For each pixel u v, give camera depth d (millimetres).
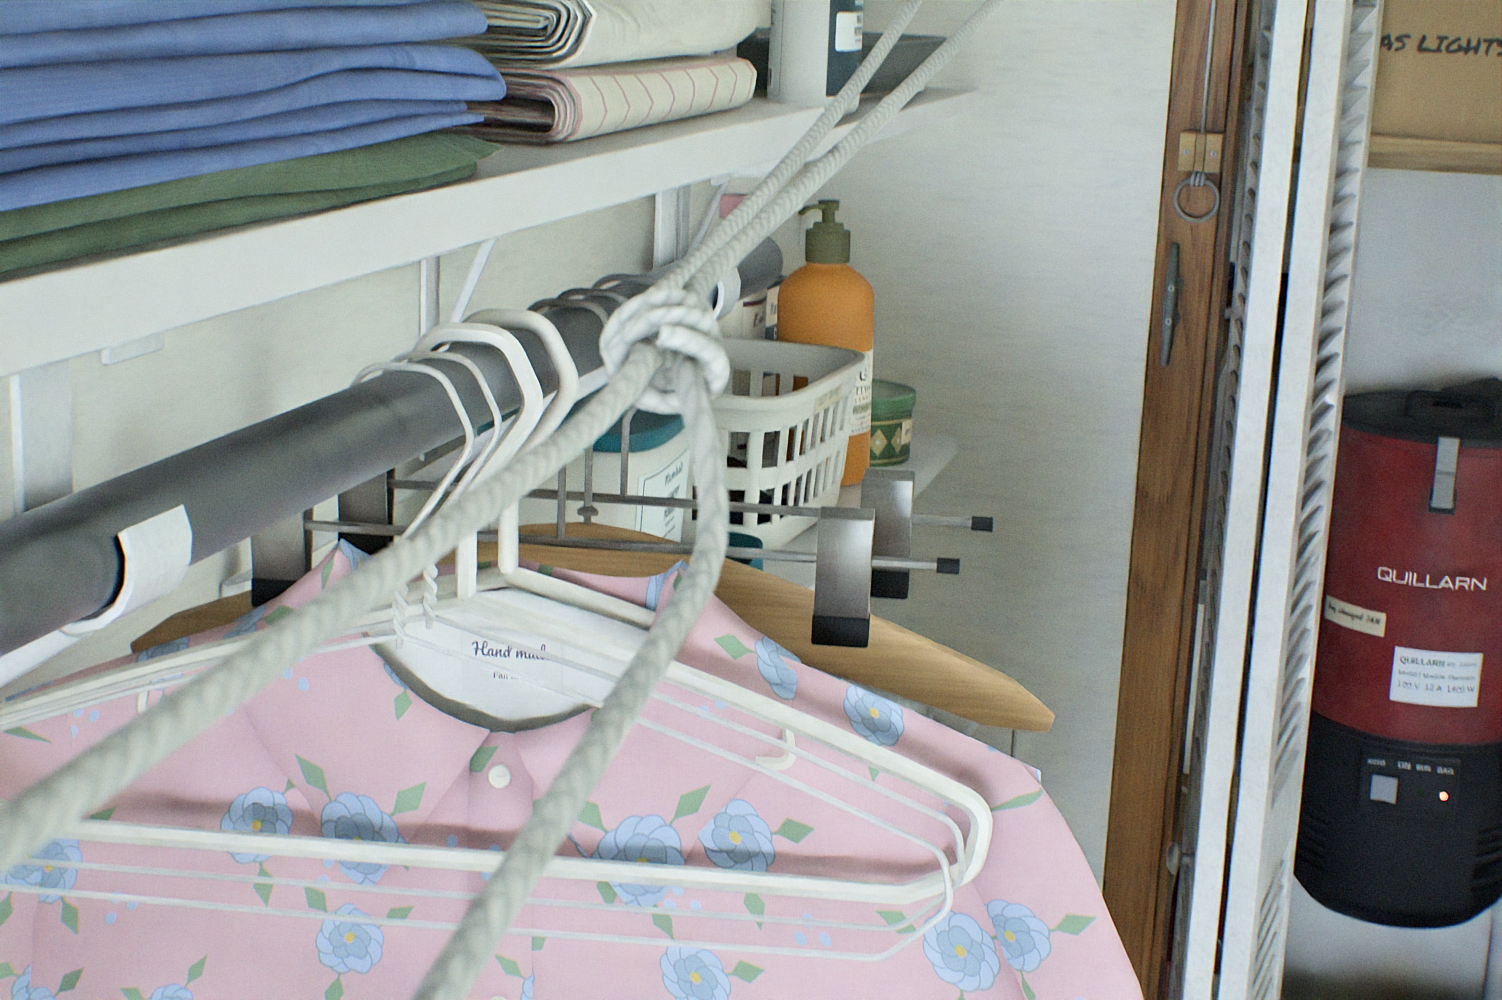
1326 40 2031
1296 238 2076
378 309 1413
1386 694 2876
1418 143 2802
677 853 933
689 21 1063
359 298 1385
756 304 1860
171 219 584
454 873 949
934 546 2470
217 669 185
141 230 572
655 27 1011
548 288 1703
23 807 156
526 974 955
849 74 1598
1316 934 3327
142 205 566
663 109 1025
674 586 910
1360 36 2158
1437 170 3033
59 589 576
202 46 584
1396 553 2837
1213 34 2259
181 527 626
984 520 1053
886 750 888
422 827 948
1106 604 2431
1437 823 2895
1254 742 2189
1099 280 2358
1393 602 2850
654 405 310
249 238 615
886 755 886
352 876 957
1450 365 3100
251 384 1261
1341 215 2303
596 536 1020
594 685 945
